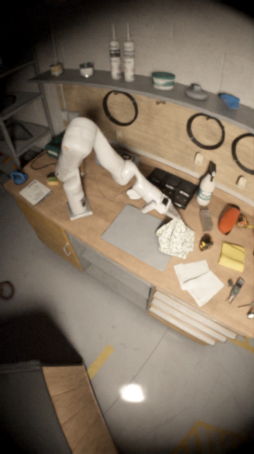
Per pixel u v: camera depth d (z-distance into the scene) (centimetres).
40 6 77.1
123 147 147.5
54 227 143.3
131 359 155.8
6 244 220.4
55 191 134.7
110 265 164.4
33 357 155.8
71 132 56.2
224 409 121.7
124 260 106.8
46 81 102.9
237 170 104.8
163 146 124.9
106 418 126.4
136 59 89.5
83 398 104.6
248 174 101.8
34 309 180.9
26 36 103.3
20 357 155.0
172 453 102.5
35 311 179.8
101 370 151.0
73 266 204.3
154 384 142.5
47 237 178.3
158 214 121.2
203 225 112.1
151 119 114.6
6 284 189.8
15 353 156.7
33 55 113.1
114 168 77.2
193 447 103.8
